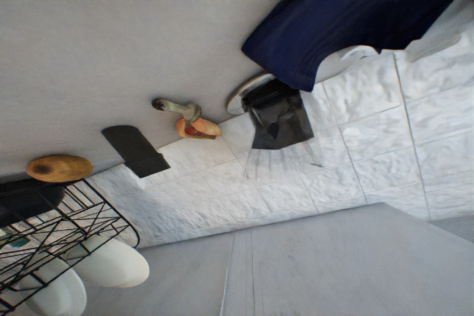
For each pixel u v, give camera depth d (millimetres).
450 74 244
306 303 208
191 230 473
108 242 290
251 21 77
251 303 233
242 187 383
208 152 356
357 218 327
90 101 95
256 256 321
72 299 223
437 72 245
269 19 78
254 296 241
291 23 84
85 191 464
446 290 173
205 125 198
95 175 432
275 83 164
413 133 284
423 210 344
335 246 279
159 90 111
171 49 77
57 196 271
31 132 106
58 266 229
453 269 189
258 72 141
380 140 297
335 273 233
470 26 220
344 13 93
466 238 291
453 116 265
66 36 54
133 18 56
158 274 374
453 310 157
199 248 421
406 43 101
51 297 219
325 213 380
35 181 233
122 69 78
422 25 90
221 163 364
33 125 99
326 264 251
